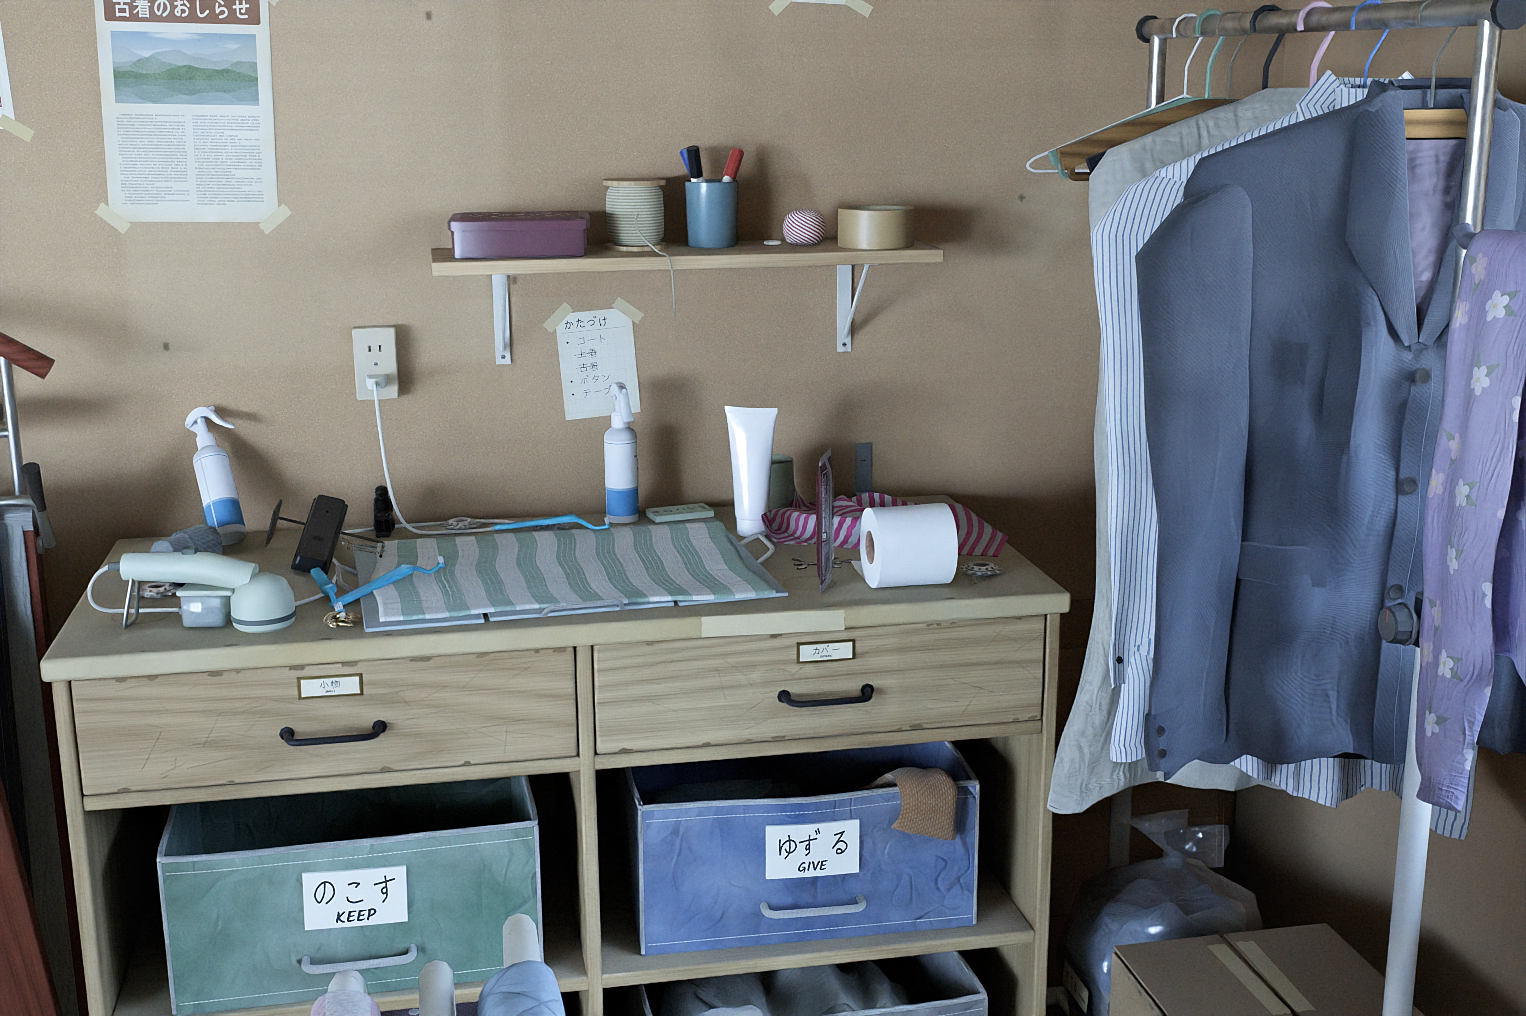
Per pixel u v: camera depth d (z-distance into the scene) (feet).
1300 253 5.480
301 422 7.675
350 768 6.336
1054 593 6.682
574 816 6.965
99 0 7.099
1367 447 5.628
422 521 7.888
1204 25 6.768
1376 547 5.715
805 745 6.683
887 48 7.781
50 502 7.548
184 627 6.326
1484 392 4.779
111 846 6.668
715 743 6.594
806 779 8.151
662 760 6.582
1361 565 5.731
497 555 7.141
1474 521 4.858
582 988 6.747
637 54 7.575
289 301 7.540
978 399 8.269
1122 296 5.853
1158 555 5.665
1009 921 7.162
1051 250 8.160
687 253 7.317
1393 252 5.394
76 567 7.636
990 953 7.707
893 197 7.951
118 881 6.768
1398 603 5.486
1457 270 5.206
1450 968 7.190
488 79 7.478
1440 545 5.092
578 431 7.928
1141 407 5.951
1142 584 6.073
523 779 7.024
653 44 7.578
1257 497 5.773
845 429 8.175
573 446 7.940
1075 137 8.051
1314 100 5.658
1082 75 7.986
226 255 7.443
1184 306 5.477
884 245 7.442
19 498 6.823
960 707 6.758
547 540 7.359
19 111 7.147
